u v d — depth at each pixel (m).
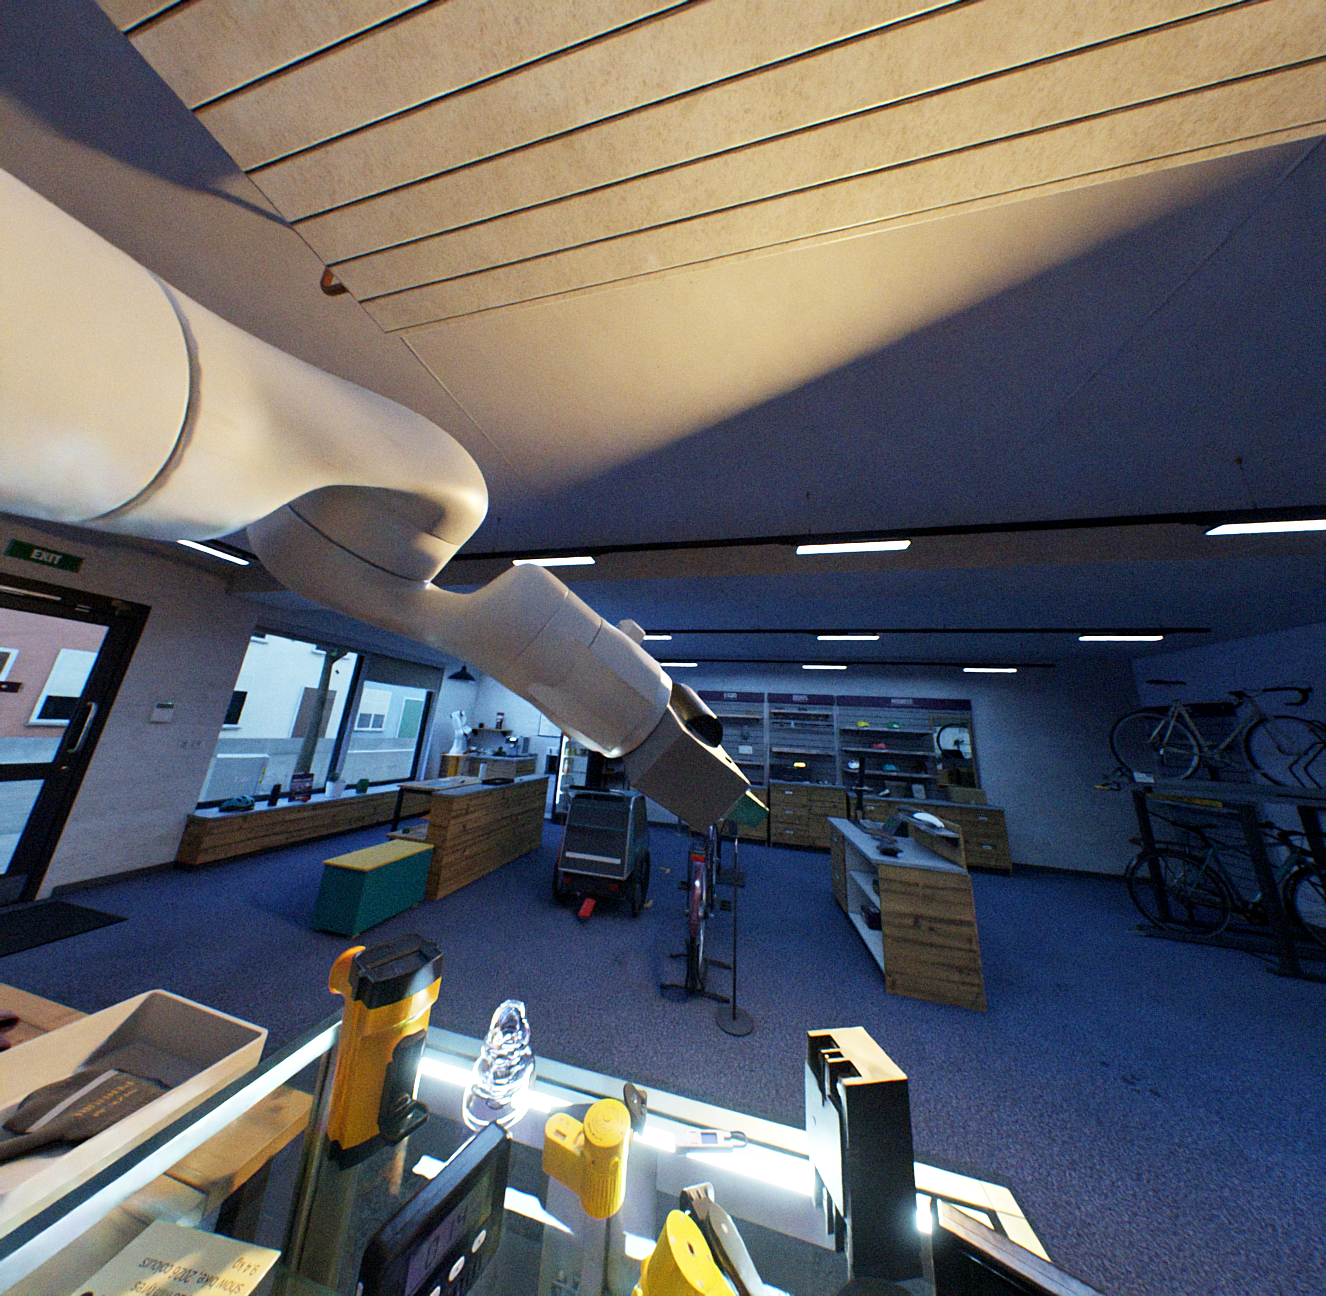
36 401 0.070
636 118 0.695
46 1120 0.585
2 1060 0.617
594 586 2.884
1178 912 3.704
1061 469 1.778
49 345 0.069
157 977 1.994
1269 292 1.072
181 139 0.907
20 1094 0.631
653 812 5.899
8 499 0.079
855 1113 0.365
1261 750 3.769
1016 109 0.661
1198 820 4.255
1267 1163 1.393
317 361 1.459
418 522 0.165
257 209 1.025
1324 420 1.451
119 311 0.078
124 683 3.050
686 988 2.117
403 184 0.801
